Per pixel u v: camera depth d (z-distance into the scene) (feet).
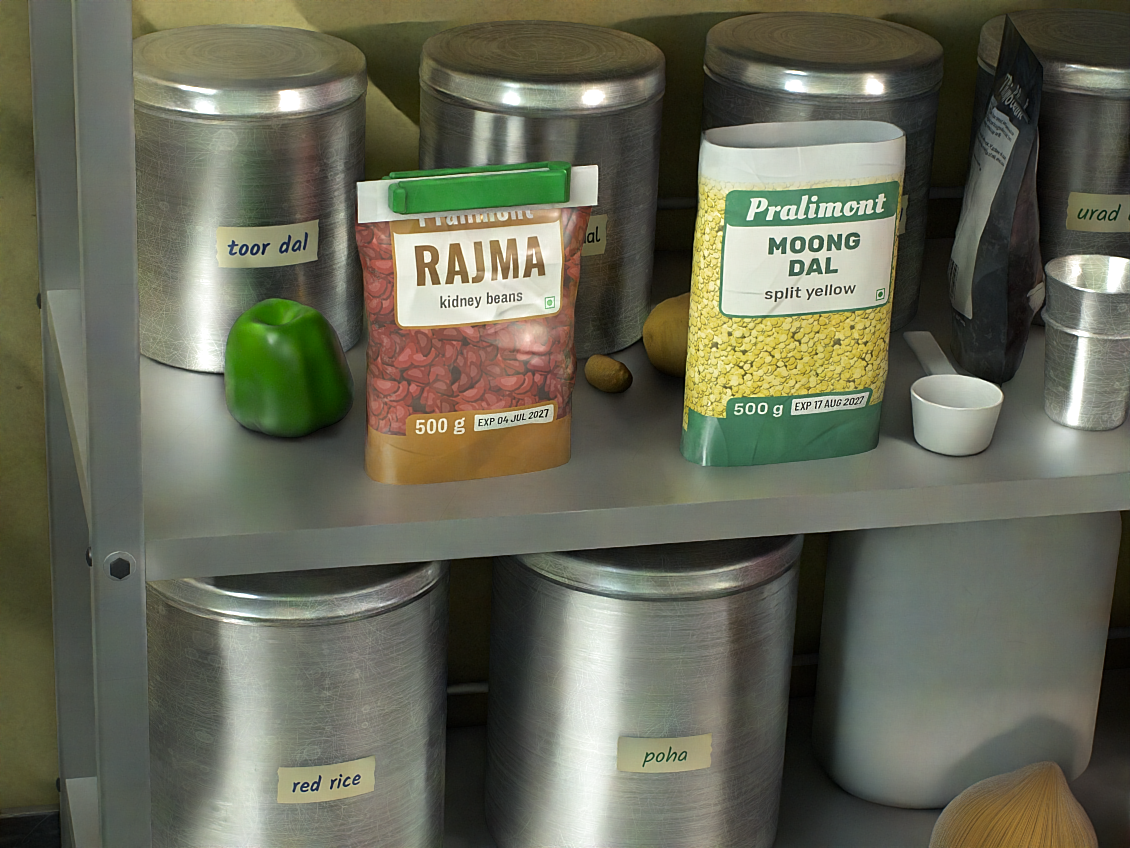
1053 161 5.091
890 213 4.429
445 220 4.301
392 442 4.368
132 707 4.262
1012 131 4.807
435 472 4.405
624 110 4.800
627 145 4.833
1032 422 4.768
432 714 5.146
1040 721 5.618
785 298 4.414
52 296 5.161
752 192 4.331
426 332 4.318
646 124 4.863
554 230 4.364
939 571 5.406
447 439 4.383
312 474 4.426
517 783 5.306
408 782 5.124
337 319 4.876
